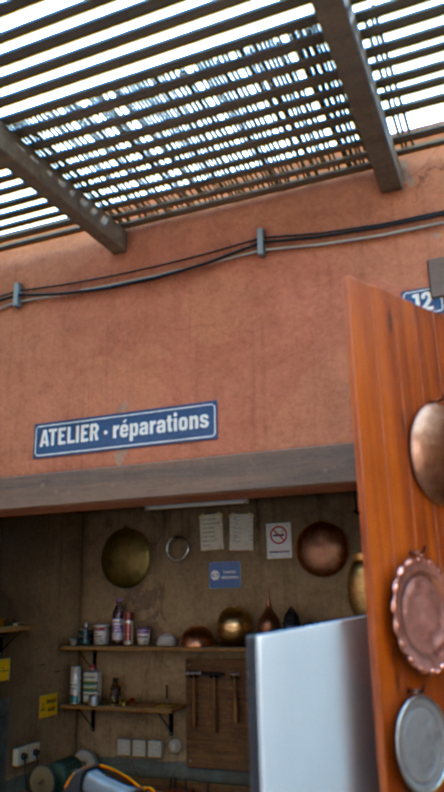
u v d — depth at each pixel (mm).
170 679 4060
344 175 2860
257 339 2855
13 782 3658
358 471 1850
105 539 4446
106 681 4211
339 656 1776
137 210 3086
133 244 3218
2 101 2385
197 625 4075
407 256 2693
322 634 1663
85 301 3246
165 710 3820
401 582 1802
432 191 2717
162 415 2937
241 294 2935
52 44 2144
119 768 4050
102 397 3081
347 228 2801
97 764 2214
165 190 2944
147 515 4372
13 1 1986
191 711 3949
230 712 3864
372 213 2793
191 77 2295
